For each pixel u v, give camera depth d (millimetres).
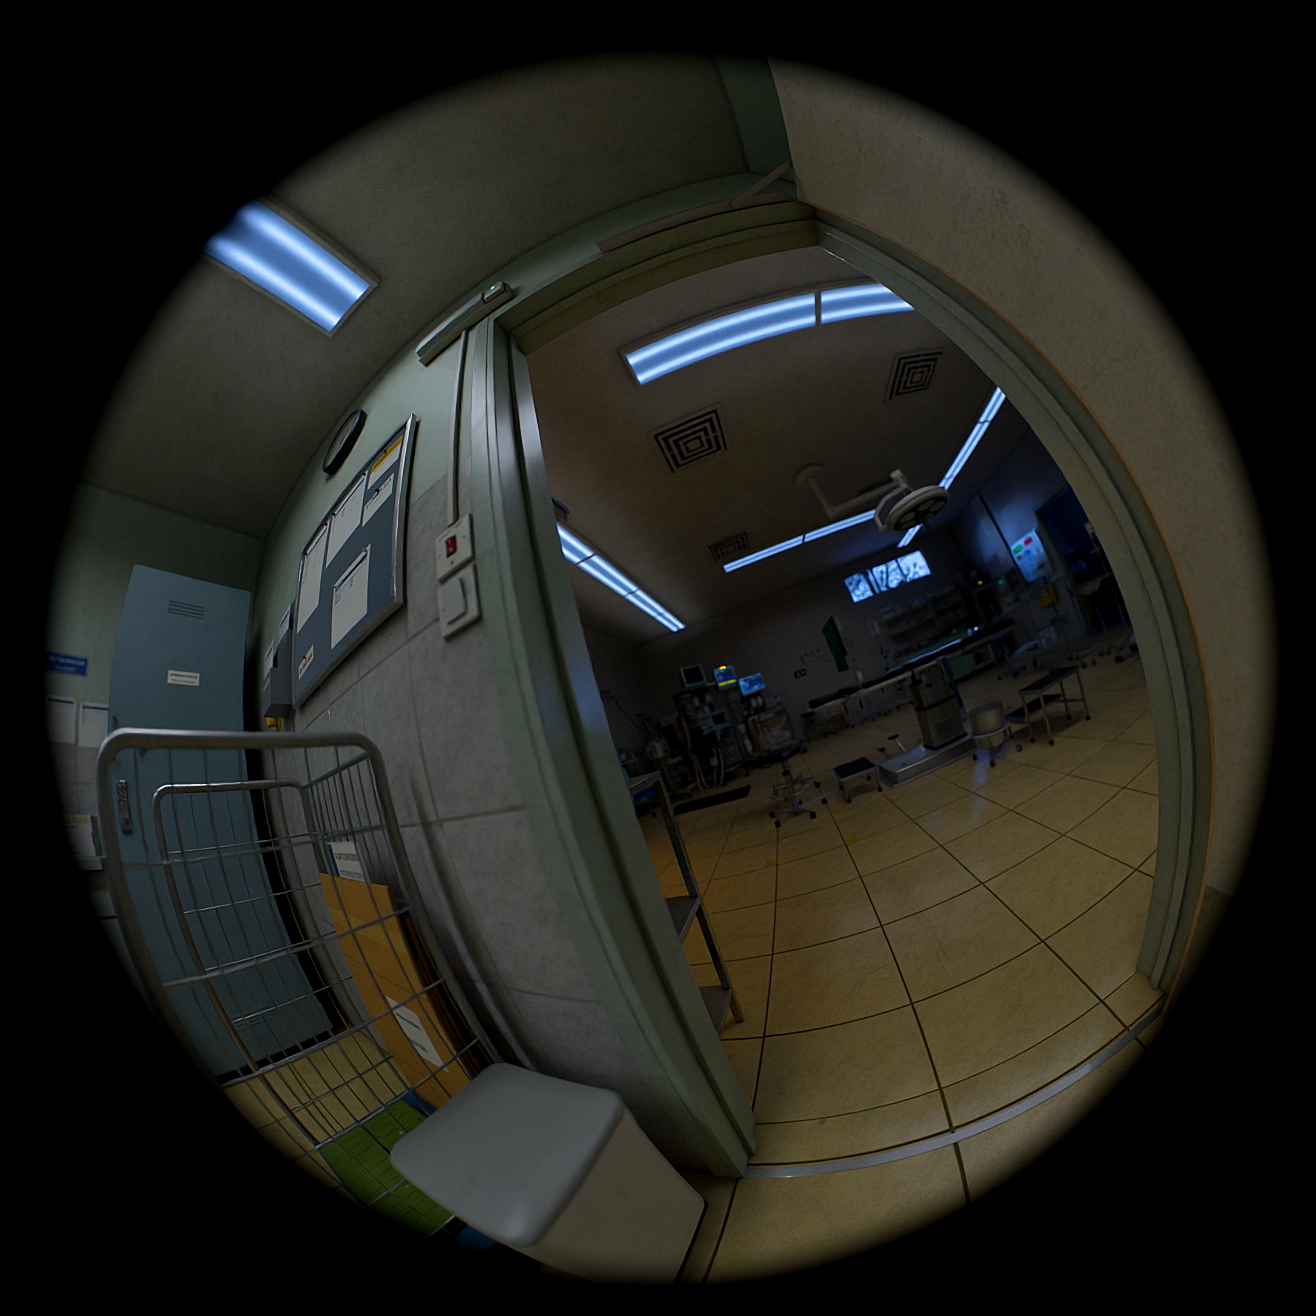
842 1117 279
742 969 989
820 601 6595
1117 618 2496
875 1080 342
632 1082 308
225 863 514
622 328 1393
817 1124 284
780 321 1429
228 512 922
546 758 380
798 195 341
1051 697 1573
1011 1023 268
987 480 3925
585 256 555
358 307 583
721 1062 377
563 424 1960
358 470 726
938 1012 440
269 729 844
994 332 280
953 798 1563
